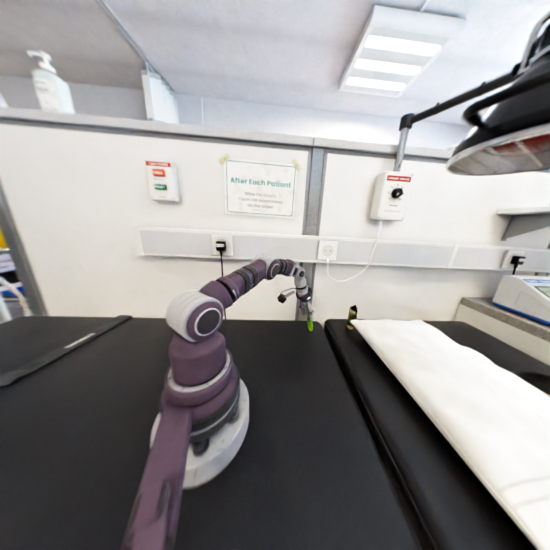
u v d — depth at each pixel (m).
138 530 0.140
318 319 0.864
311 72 1.520
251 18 1.145
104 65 1.572
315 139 0.635
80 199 0.658
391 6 1.042
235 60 1.449
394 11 1.035
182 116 1.921
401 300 0.862
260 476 0.272
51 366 0.443
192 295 0.259
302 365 0.492
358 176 0.693
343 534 0.224
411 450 0.305
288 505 0.245
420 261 0.756
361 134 2.082
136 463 0.279
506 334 0.700
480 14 1.055
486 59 1.321
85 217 0.676
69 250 0.706
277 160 0.660
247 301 0.814
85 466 0.272
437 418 0.318
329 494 0.257
